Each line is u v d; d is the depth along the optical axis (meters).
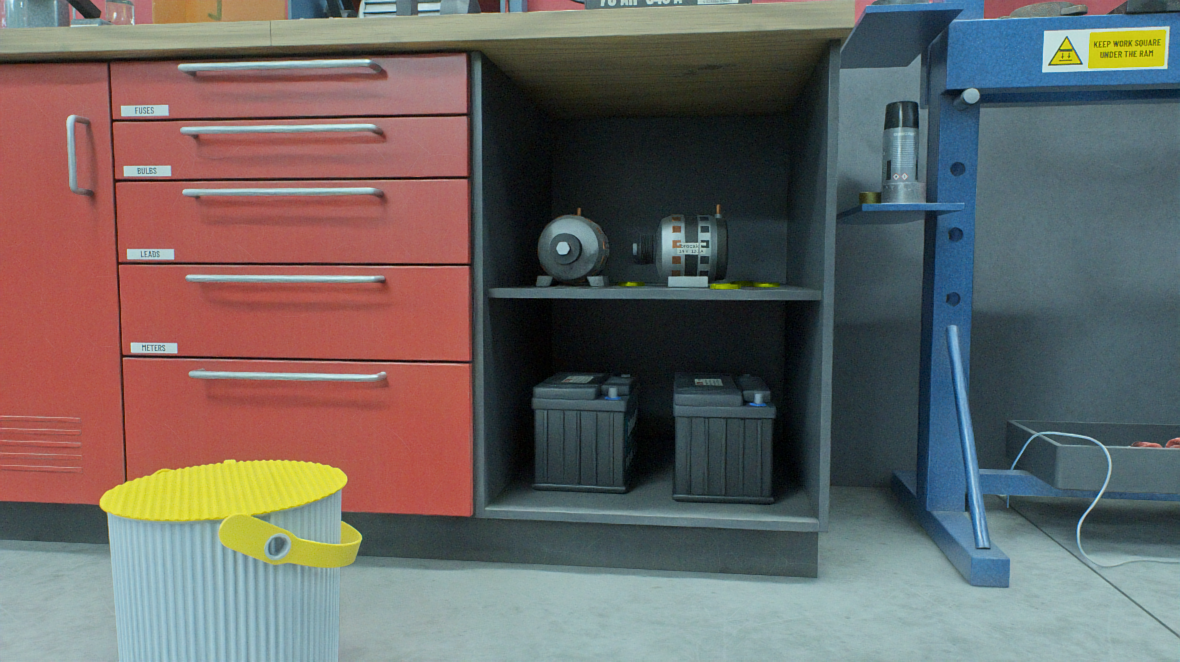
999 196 1.884
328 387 1.408
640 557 1.423
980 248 1.897
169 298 1.433
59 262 1.454
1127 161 1.845
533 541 1.445
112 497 0.937
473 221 1.376
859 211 1.437
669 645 1.138
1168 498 1.573
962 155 1.551
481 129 1.363
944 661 1.097
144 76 1.409
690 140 1.933
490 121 1.417
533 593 1.318
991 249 1.894
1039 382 1.902
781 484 1.577
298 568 0.925
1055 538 1.602
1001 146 1.875
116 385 1.457
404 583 1.358
